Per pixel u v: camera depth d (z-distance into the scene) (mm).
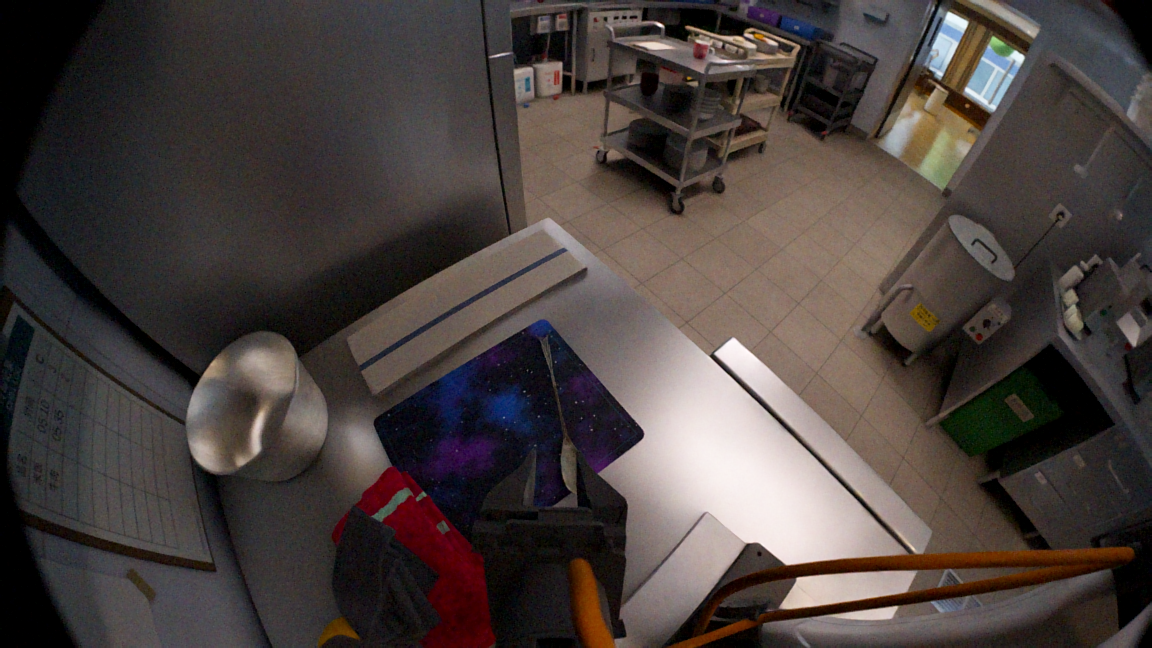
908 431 1464
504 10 378
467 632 267
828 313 1829
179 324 325
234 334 406
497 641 135
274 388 391
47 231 122
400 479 352
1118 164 583
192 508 271
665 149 2086
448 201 553
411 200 504
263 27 211
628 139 2247
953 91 6012
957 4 4507
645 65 3926
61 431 123
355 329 481
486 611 276
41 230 125
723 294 1837
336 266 481
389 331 471
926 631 113
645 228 2071
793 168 2692
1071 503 831
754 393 476
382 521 316
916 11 2090
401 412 418
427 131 443
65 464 116
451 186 537
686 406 453
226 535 308
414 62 360
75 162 124
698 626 203
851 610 137
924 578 1082
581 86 3326
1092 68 1051
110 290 222
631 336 504
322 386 427
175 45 153
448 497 370
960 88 5809
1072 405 922
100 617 83
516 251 565
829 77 2726
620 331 508
